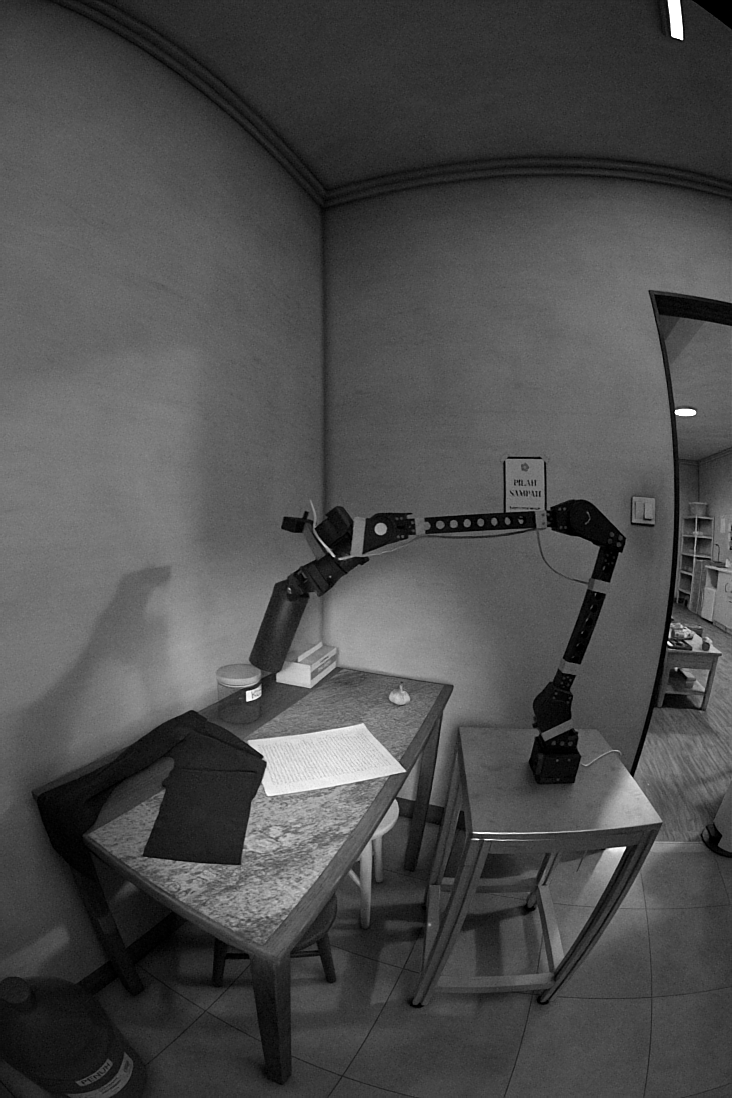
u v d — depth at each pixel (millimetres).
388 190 1288
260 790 716
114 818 600
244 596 1240
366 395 1505
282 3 372
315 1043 619
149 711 936
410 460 1457
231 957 783
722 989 319
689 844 1007
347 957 918
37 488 661
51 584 705
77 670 762
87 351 704
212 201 906
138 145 639
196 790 686
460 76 616
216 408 1062
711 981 378
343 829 606
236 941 391
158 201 752
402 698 1070
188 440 987
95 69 420
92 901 661
